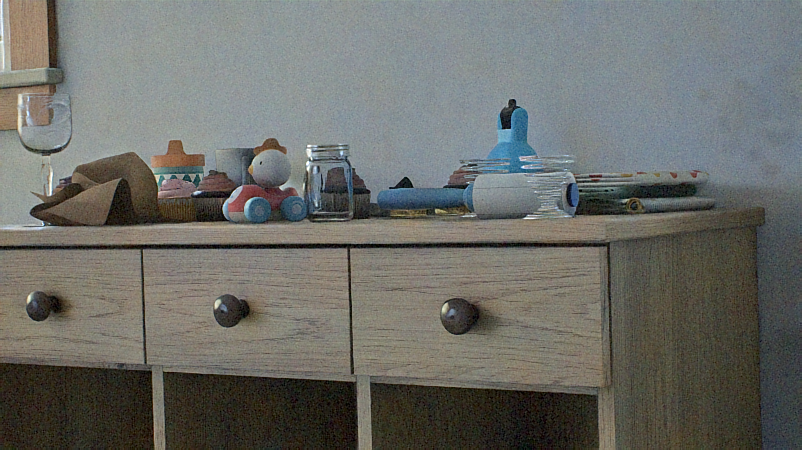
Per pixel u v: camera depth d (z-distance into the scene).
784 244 1.851
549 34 2.013
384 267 1.643
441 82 2.107
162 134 2.388
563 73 2.004
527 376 1.552
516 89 2.043
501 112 1.965
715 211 1.718
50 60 2.494
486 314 1.576
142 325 1.837
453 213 1.863
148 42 2.397
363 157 2.183
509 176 1.634
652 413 1.598
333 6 2.201
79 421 2.133
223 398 1.941
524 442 1.968
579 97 1.993
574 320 1.521
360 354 1.664
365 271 1.656
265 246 2.014
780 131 1.848
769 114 1.855
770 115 1.854
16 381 2.039
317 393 2.105
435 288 1.608
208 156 2.339
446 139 2.106
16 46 2.531
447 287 1.600
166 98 2.381
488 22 2.063
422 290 1.617
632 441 1.557
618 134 1.965
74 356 1.900
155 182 1.993
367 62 2.173
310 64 2.227
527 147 1.948
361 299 1.660
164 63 2.380
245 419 1.976
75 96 2.487
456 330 1.559
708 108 1.897
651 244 1.600
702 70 1.900
